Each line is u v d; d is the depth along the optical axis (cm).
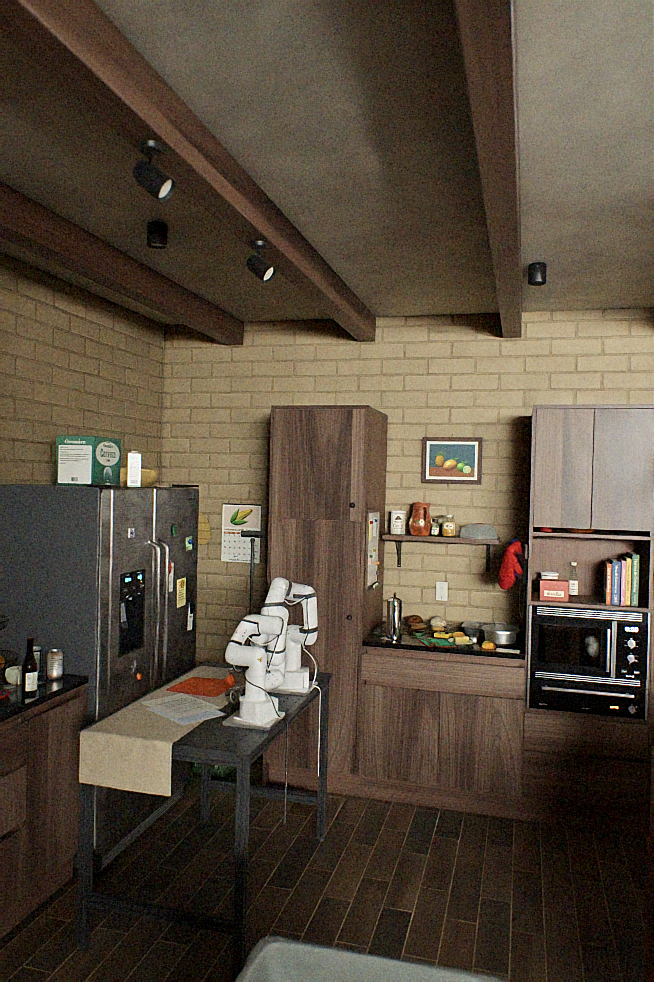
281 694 333.8
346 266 366.1
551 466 388.5
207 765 385.9
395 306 447.1
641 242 319.4
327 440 421.0
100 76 168.1
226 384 505.3
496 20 143.7
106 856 338.7
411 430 471.5
